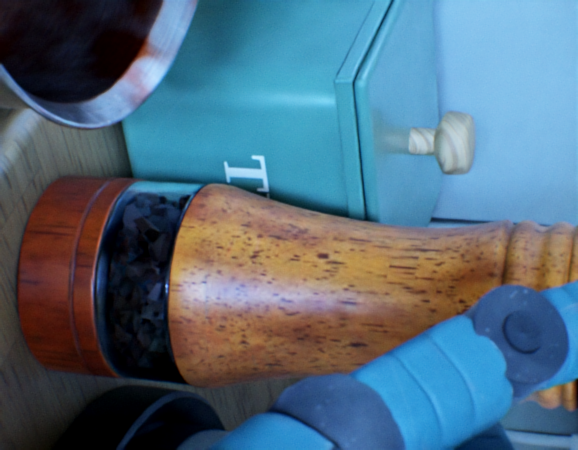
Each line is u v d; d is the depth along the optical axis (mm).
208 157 416
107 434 391
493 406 187
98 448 385
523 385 188
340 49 406
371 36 404
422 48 459
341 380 179
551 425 674
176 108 408
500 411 189
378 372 181
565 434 676
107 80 280
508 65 527
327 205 414
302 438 168
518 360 189
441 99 548
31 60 294
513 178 567
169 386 483
